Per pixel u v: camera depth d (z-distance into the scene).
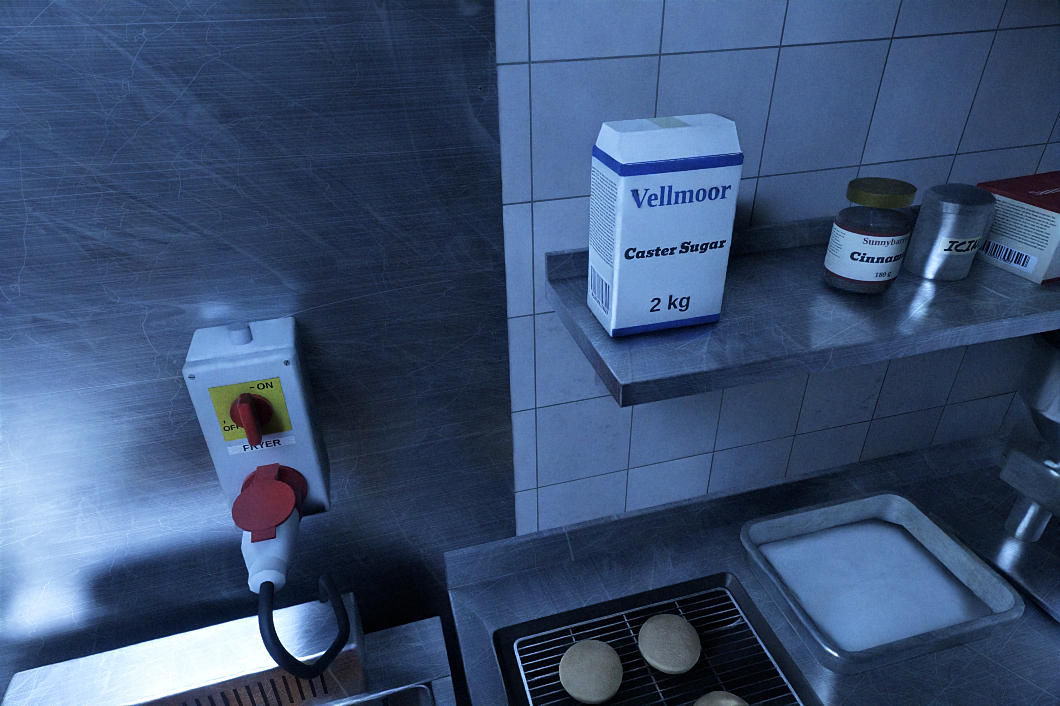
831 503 1.133
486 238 0.800
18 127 0.623
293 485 0.763
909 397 1.165
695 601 1.042
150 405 0.790
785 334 0.712
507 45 0.701
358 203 0.738
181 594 0.942
